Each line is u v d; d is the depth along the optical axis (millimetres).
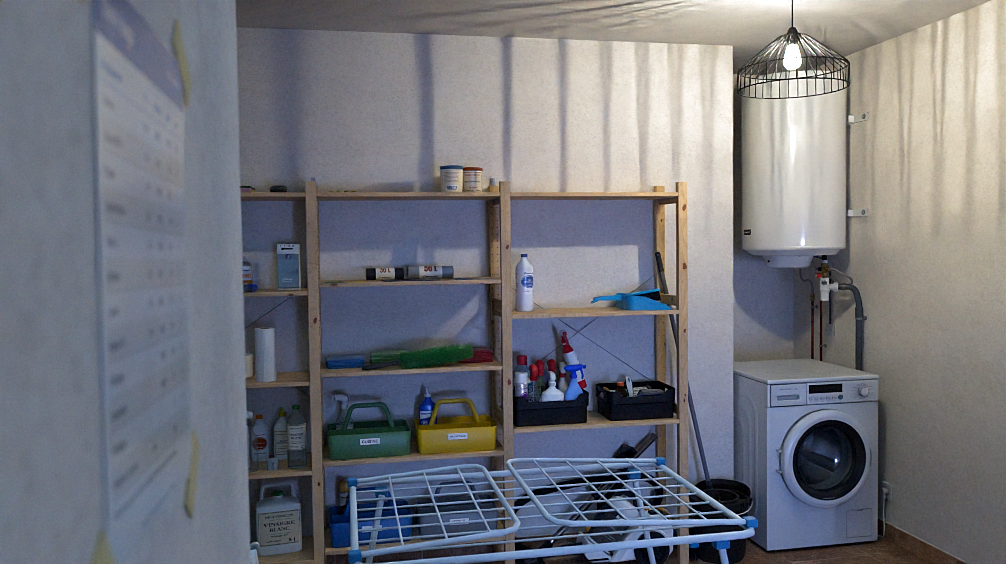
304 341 3700
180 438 399
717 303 4090
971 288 3487
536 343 3914
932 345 3726
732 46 4054
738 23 3645
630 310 3722
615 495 3803
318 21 3520
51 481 229
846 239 4348
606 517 3820
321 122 3678
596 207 3947
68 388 244
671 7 3383
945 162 3621
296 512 3519
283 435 3605
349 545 3490
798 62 3031
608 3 3314
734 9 3424
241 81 3604
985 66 3385
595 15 3486
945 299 3639
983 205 3411
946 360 3641
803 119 4053
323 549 3443
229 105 608
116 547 286
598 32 3767
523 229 3880
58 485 234
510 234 3551
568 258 3929
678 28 3716
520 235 3878
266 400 3677
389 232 3757
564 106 3897
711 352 4094
